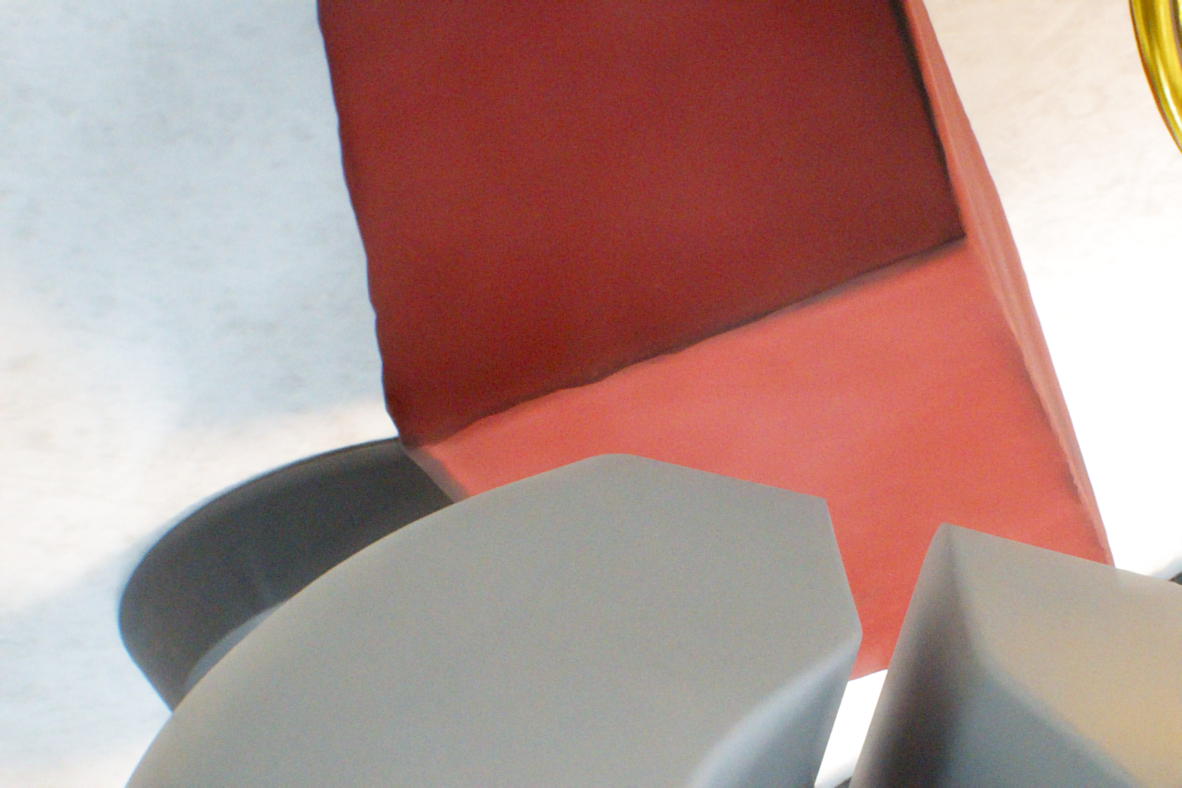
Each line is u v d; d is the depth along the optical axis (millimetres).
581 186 193
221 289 249
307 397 271
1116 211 277
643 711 88
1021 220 274
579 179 194
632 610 99
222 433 274
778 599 106
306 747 78
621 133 194
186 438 273
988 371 200
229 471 281
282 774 76
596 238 191
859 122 188
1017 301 230
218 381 264
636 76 196
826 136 189
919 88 188
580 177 194
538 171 195
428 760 80
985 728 105
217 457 278
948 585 121
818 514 123
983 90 250
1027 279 264
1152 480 342
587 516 111
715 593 104
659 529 112
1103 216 277
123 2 209
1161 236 284
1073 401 315
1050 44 246
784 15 194
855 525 219
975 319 192
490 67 201
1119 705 104
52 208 231
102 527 286
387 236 197
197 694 82
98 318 249
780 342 187
